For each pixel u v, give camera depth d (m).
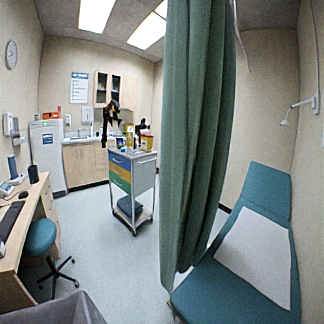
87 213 1.631
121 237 1.402
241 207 0.978
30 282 0.463
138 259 1.173
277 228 0.675
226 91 0.550
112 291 0.805
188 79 0.386
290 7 0.492
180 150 0.449
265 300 0.287
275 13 0.721
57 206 1.537
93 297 0.698
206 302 0.349
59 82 1.716
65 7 0.856
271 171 1.184
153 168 1.555
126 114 3.106
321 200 0.327
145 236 1.491
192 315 0.310
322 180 0.350
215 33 0.387
